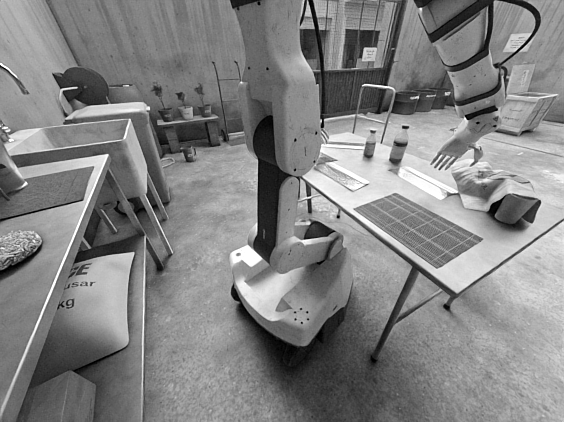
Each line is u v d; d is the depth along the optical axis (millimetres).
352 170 1073
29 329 372
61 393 587
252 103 604
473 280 544
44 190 761
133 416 651
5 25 1510
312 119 580
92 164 954
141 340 826
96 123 1429
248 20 463
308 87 521
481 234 682
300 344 869
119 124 1486
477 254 614
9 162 733
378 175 1025
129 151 1163
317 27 476
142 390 702
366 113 5222
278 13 435
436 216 757
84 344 759
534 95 3891
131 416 651
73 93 2100
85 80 2103
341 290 1021
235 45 3403
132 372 742
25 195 735
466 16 401
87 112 1571
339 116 4907
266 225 789
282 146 565
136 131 1720
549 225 712
